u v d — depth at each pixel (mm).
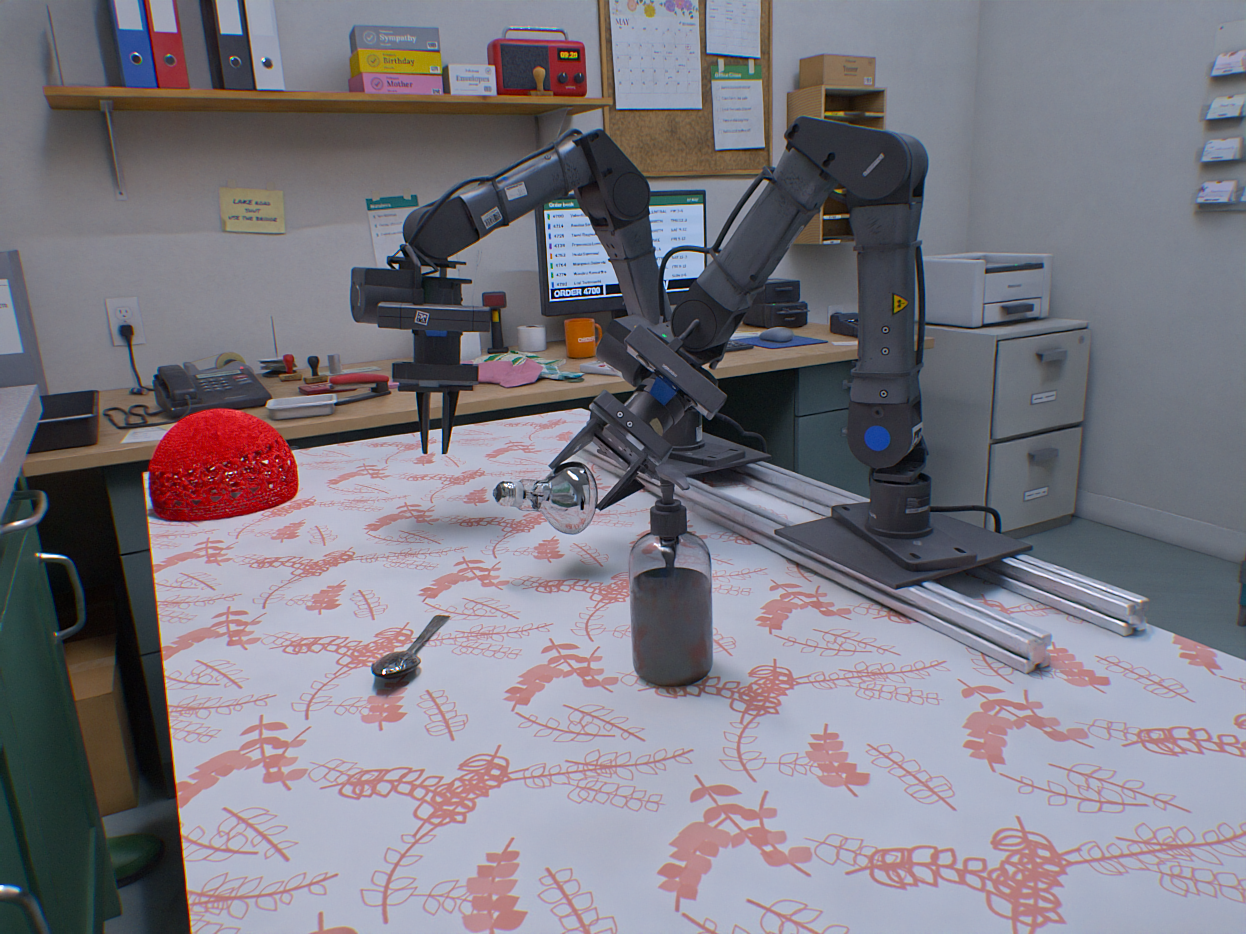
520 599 953
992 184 3376
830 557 939
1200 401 2840
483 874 557
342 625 909
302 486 1395
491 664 817
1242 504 2780
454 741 699
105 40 2101
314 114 2342
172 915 1552
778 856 562
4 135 2051
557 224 2504
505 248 2658
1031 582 904
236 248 2323
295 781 657
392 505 1284
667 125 2806
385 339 2550
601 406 1008
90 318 2205
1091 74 2977
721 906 523
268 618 932
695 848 572
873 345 916
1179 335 2864
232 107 2177
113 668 1868
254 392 1964
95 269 2188
